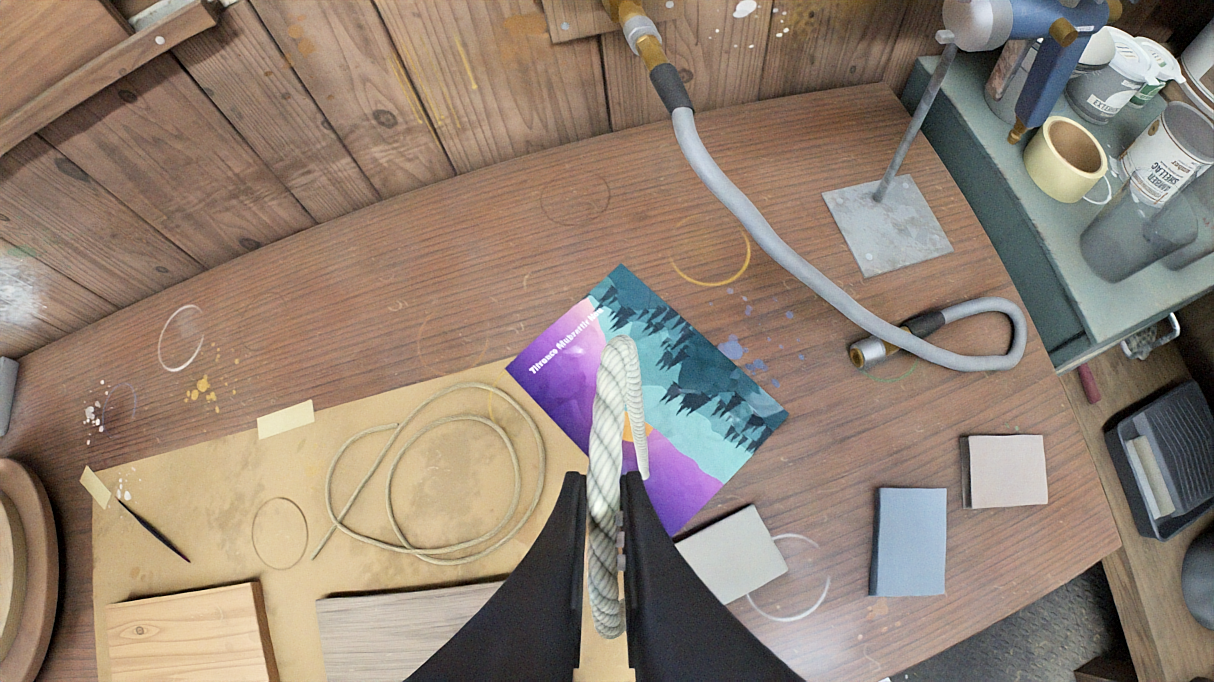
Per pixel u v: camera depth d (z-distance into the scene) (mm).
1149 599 734
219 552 449
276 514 462
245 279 576
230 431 501
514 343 510
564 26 451
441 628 397
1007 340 461
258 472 481
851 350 463
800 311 496
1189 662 665
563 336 506
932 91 379
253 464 484
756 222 353
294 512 462
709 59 543
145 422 515
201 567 444
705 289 513
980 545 392
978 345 463
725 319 500
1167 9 532
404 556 440
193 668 386
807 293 502
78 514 475
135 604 412
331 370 517
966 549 393
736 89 595
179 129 414
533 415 481
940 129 582
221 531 458
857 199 534
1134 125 508
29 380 563
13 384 559
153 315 575
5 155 339
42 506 444
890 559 384
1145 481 788
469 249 555
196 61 362
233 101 415
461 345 514
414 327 526
